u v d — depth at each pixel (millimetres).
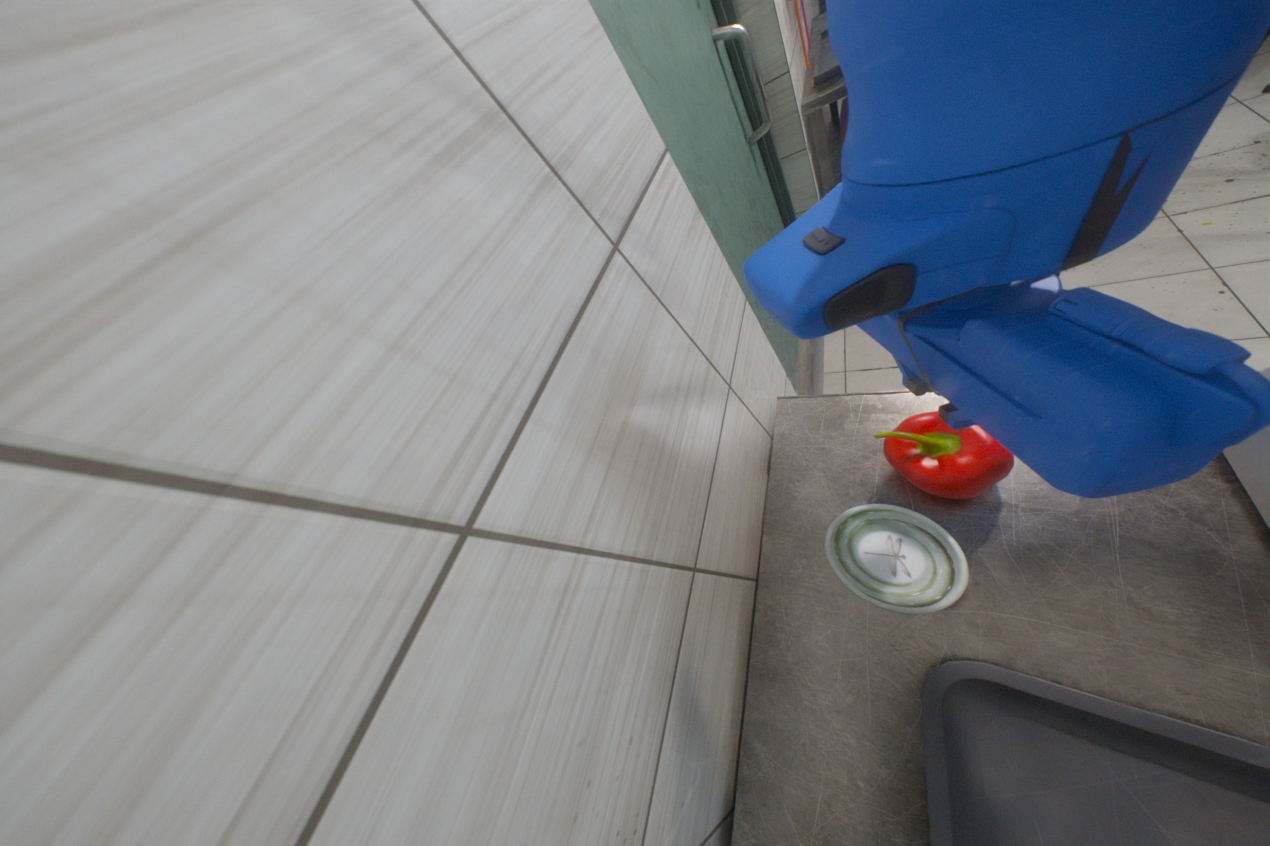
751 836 254
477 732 128
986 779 219
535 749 147
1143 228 109
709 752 267
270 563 90
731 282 387
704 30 687
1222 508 235
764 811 258
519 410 153
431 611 119
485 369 142
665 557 238
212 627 81
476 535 134
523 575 149
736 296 396
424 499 120
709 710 272
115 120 76
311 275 100
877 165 112
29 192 68
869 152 113
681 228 296
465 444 133
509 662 140
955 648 258
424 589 118
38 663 65
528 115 170
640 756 201
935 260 115
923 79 90
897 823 227
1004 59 80
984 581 270
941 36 81
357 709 101
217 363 85
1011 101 85
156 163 80
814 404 426
